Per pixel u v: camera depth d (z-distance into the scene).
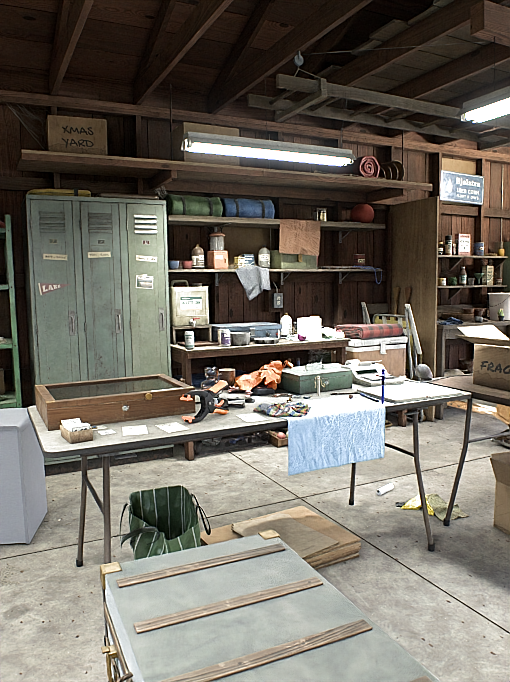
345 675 1.018
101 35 3.599
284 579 1.366
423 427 4.716
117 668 1.310
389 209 5.245
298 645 1.099
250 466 3.799
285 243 4.387
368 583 2.274
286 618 1.203
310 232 4.477
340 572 2.368
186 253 4.474
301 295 4.986
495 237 6.002
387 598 2.159
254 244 4.723
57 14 3.361
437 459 3.857
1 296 3.804
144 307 3.804
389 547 2.584
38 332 3.515
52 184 3.931
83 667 1.780
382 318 5.033
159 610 1.239
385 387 2.575
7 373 3.924
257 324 4.363
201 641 1.127
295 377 2.519
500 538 2.640
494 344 2.536
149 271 3.794
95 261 3.628
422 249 4.860
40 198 3.442
